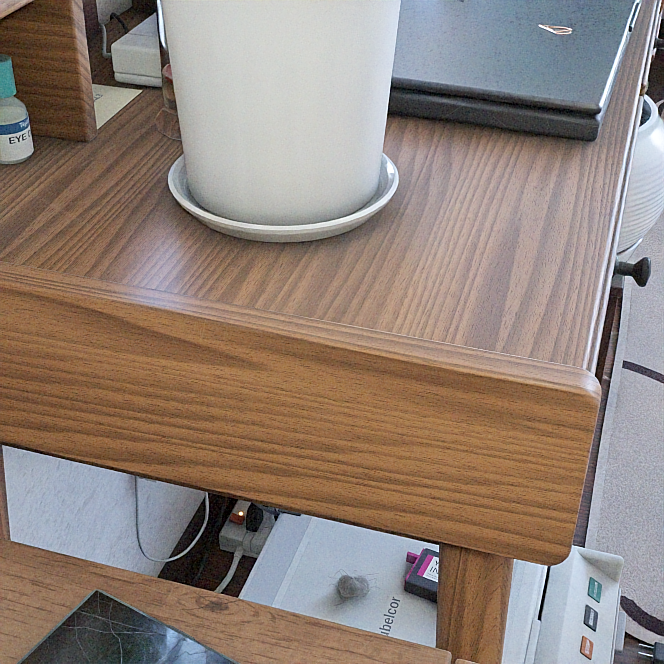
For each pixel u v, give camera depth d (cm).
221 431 53.0
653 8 91.0
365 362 48.0
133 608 49.8
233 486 54.9
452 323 50.8
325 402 50.0
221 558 134.7
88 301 51.0
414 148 66.9
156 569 123.6
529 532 50.6
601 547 135.9
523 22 78.6
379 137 57.0
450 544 58.3
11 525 89.1
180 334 50.3
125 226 58.1
